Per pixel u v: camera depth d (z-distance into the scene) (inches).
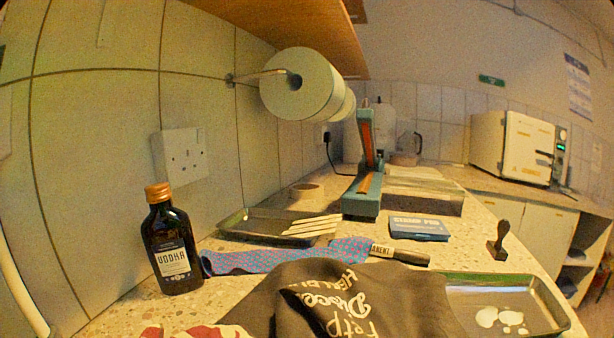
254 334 7.91
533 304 7.34
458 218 18.54
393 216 17.61
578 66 23.81
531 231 33.72
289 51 15.25
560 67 29.58
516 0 25.75
